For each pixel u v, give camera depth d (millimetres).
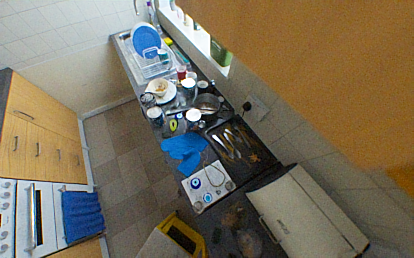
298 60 152
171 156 711
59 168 1109
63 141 1298
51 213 874
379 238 422
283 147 637
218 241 540
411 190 178
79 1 1001
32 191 784
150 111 714
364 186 397
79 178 1269
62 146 1256
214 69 861
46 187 927
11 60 1050
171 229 1042
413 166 186
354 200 444
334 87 134
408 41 84
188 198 620
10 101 957
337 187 480
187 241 1008
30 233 683
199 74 1013
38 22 971
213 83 741
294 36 144
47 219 832
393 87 99
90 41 1243
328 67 130
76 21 1083
